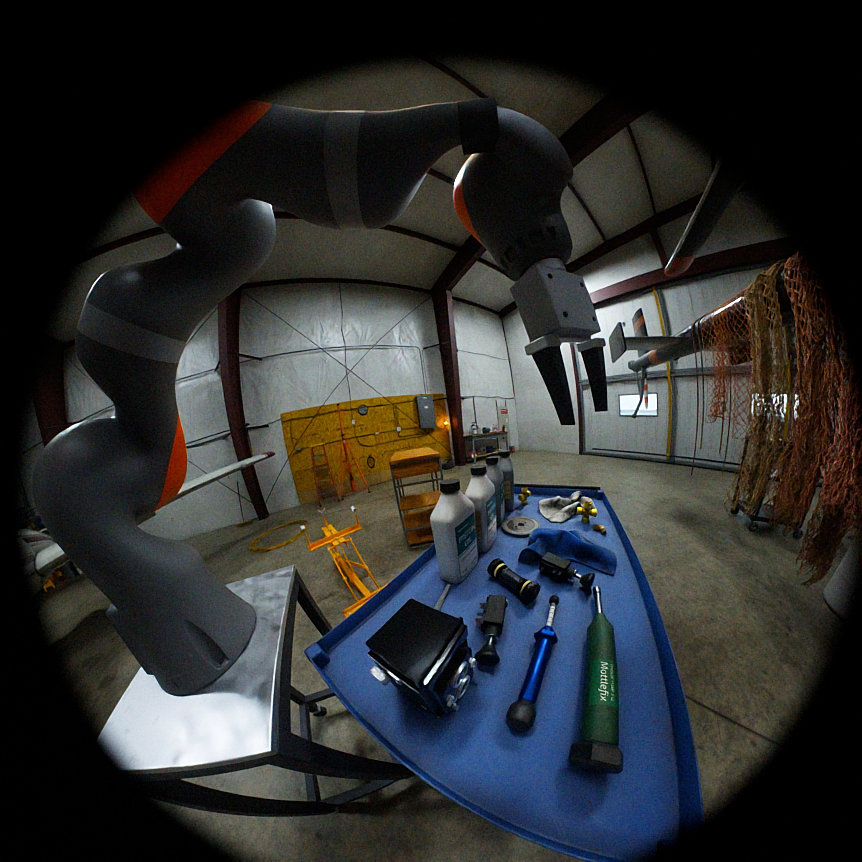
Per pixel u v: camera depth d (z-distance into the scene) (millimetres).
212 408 2694
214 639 141
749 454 344
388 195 78
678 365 2448
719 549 766
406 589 397
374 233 2363
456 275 3812
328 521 3063
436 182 1364
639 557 1159
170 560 124
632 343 1038
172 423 132
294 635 942
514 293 160
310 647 213
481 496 452
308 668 727
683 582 744
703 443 2423
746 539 640
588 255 2803
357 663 222
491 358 6777
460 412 5752
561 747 85
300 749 93
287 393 3705
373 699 167
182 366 1957
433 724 137
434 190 1533
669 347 906
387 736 121
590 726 82
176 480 164
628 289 2525
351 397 4599
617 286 2706
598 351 176
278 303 2901
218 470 1794
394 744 112
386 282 4118
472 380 6475
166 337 70
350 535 2491
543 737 101
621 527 408
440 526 365
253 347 2919
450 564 383
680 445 2973
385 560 1878
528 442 7780
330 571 1718
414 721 141
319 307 3507
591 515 508
